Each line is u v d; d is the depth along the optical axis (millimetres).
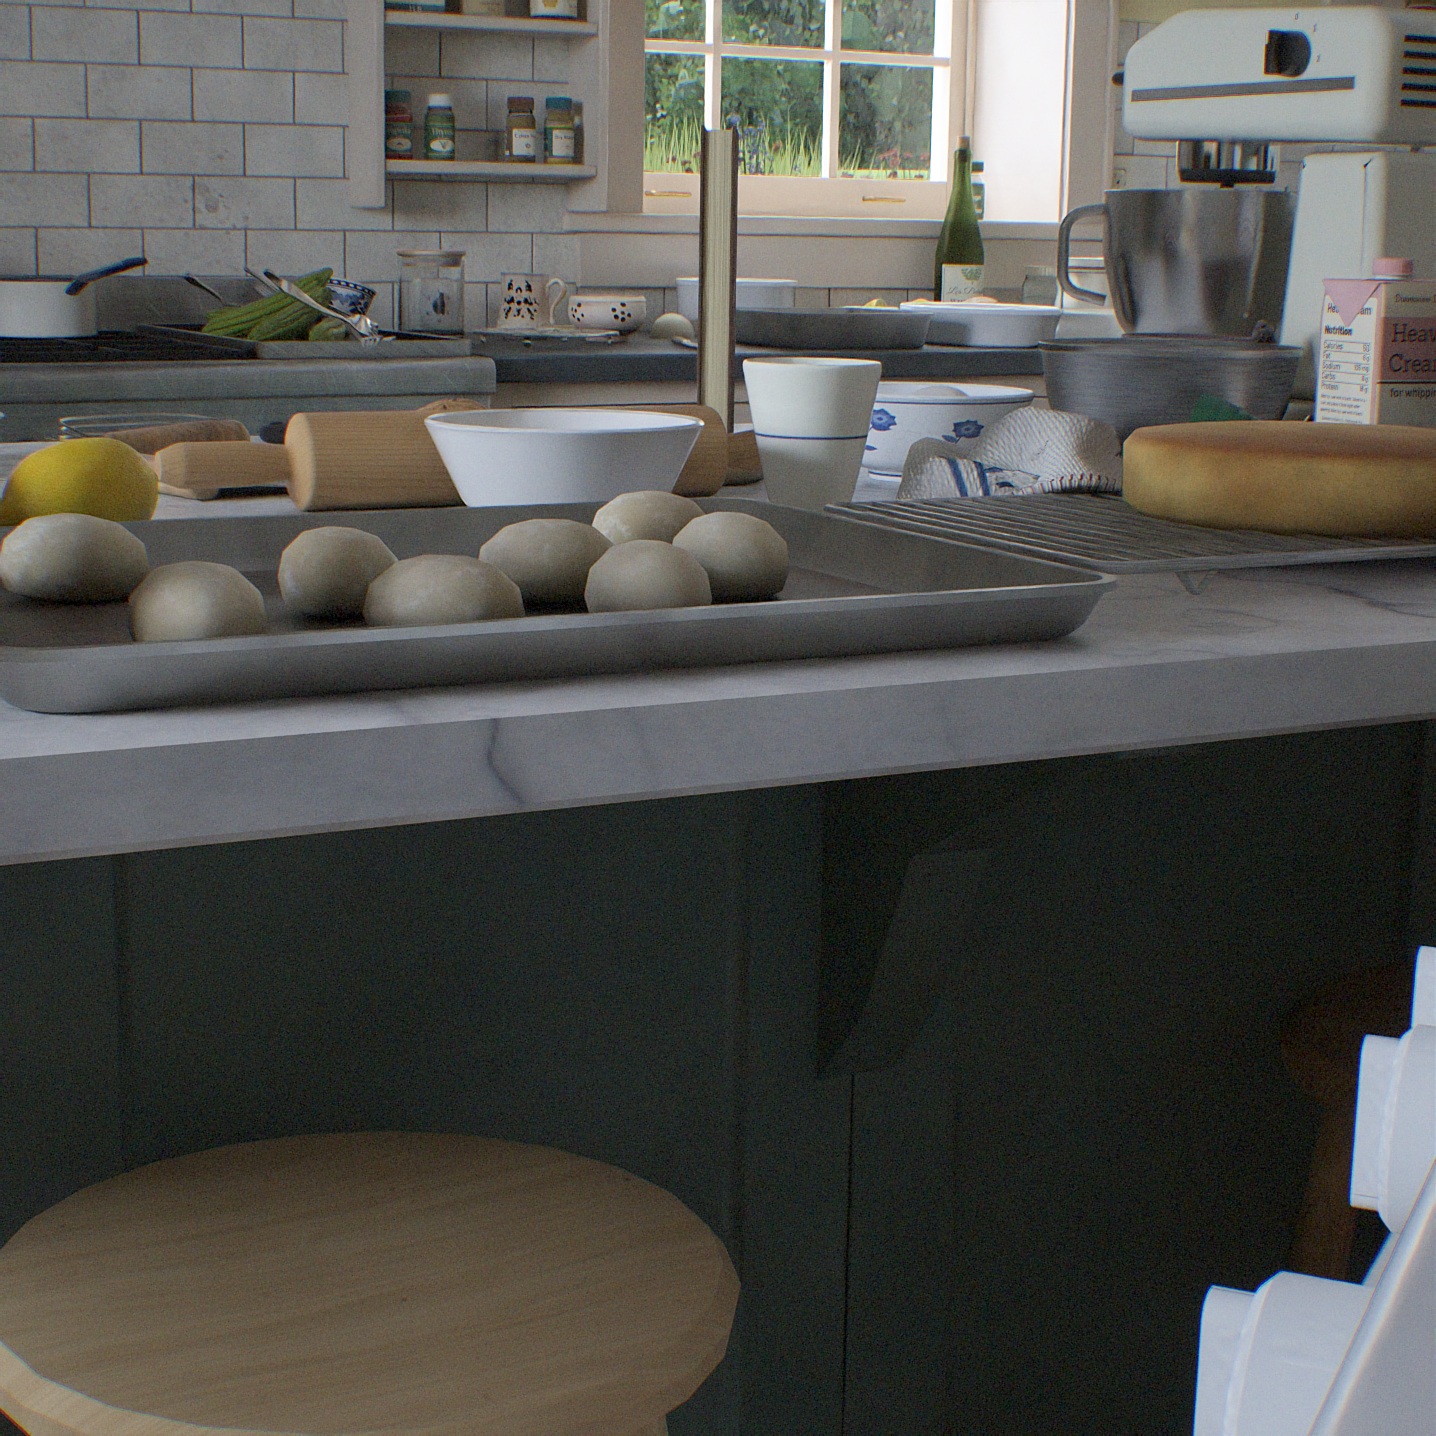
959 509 1303
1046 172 4271
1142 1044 1501
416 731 815
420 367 3043
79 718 811
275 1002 1229
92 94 3453
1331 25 1892
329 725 807
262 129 3576
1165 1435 1569
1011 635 984
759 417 1404
